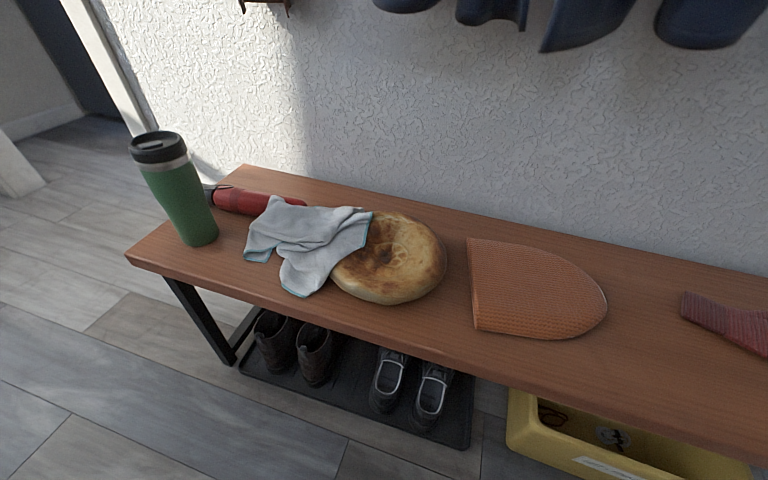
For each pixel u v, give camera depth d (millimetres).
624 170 548
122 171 1587
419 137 626
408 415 790
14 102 1735
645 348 449
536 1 438
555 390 403
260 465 715
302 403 816
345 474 710
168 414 784
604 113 501
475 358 427
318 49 573
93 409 786
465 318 474
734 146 477
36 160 1630
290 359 855
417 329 457
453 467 728
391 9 394
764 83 422
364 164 710
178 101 756
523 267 536
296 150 744
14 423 756
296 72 616
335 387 844
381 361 808
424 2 386
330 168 748
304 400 822
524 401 705
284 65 614
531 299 486
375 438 764
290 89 644
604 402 392
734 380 420
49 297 1022
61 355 883
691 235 587
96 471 695
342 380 859
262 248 555
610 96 484
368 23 520
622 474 622
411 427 781
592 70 470
